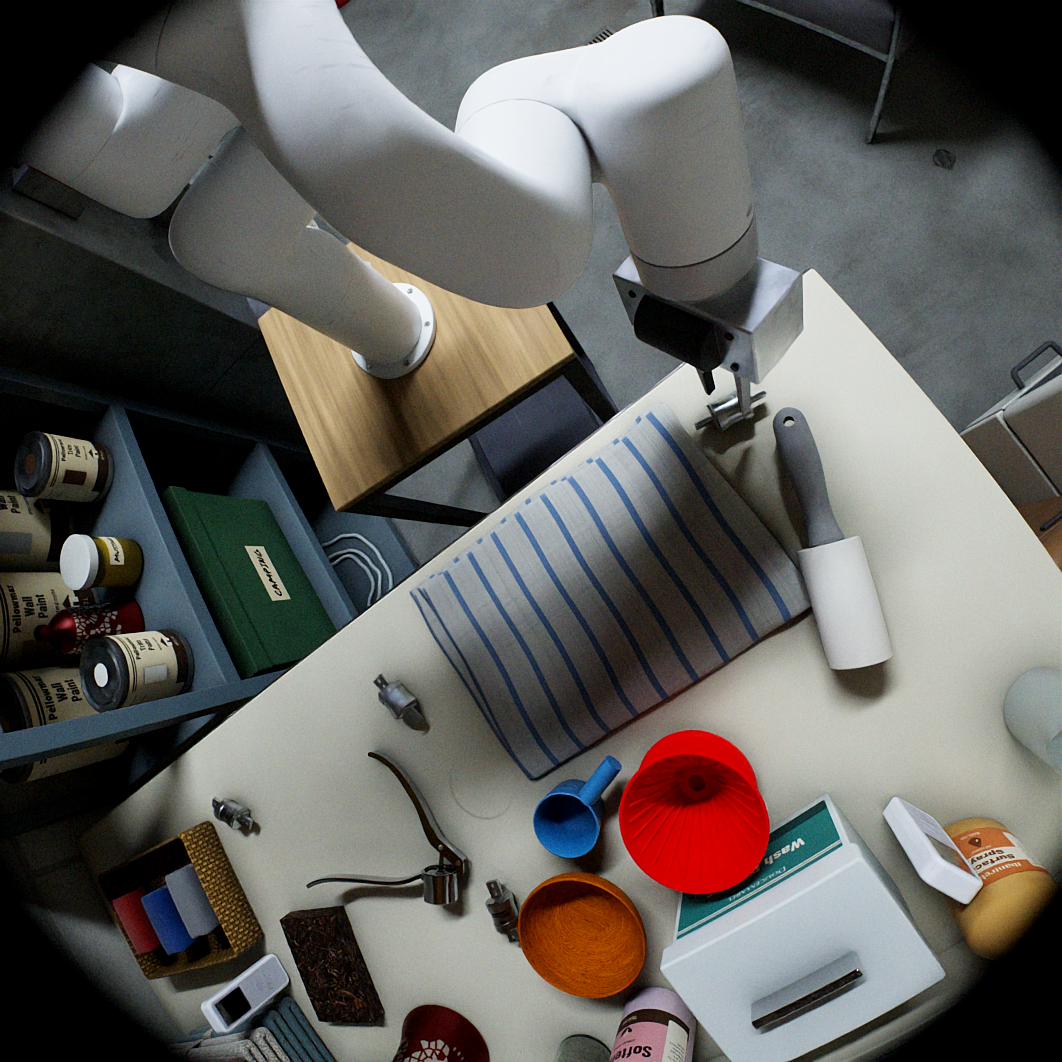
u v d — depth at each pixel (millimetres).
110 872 682
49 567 894
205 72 199
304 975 601
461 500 1585
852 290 1285
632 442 525
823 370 484
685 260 298
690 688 506
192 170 378
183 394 1087
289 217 447
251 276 463
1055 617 412
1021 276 1156
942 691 438
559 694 538
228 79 201
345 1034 604
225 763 677
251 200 420
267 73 192
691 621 503
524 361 656
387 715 604
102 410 908
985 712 426
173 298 892
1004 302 1169
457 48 1690
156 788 718
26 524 840
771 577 476
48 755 530
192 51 189
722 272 307
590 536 537
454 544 590
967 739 429
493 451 1288
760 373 356
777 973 350
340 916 599
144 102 317
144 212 379
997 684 424
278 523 1216
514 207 224
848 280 1289
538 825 503
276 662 955
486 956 553
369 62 187
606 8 1529
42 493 799
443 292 696
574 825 529
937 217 1224
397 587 609
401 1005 581
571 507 543
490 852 558
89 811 839
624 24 1508
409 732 594
